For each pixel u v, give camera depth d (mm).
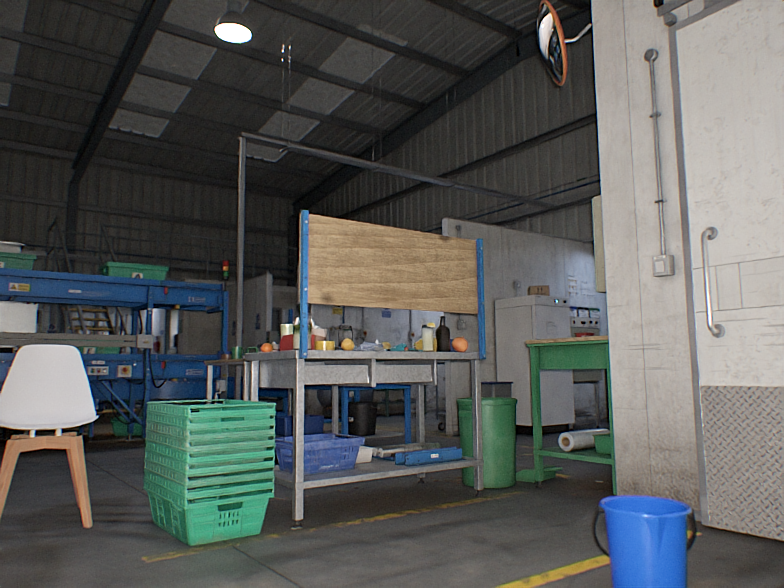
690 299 2819
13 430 7386
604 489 3583
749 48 2680
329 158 7548
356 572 2149
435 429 7355
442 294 3388
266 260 16921
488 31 10723
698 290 2793
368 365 3175
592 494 3443
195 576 2123
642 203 3167
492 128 11369
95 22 9724
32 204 13716
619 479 3171
